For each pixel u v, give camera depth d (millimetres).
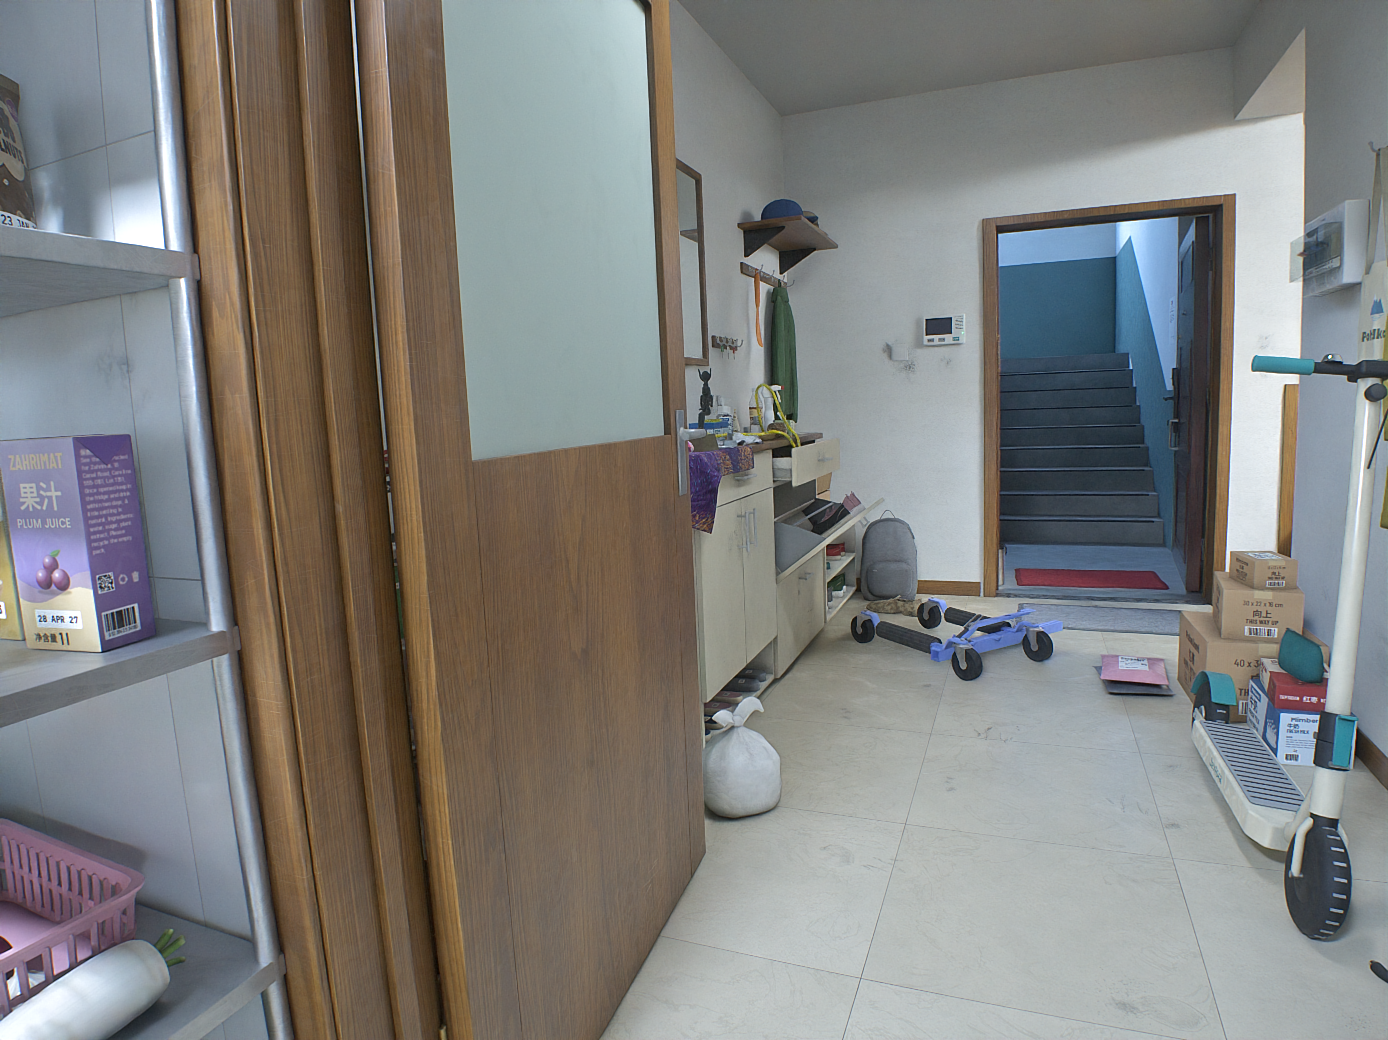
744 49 3510
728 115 3590
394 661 931
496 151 1080
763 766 2091
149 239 797
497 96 1080
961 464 4274
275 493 778
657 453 1620
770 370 4210
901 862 1863
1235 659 2503
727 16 3196
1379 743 2100
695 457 2282
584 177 1337
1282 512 3737
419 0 892
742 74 3766
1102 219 3957
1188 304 4249
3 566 759
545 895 1175
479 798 1014
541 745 1168
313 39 792
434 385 929
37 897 908
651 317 1632
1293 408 3664
